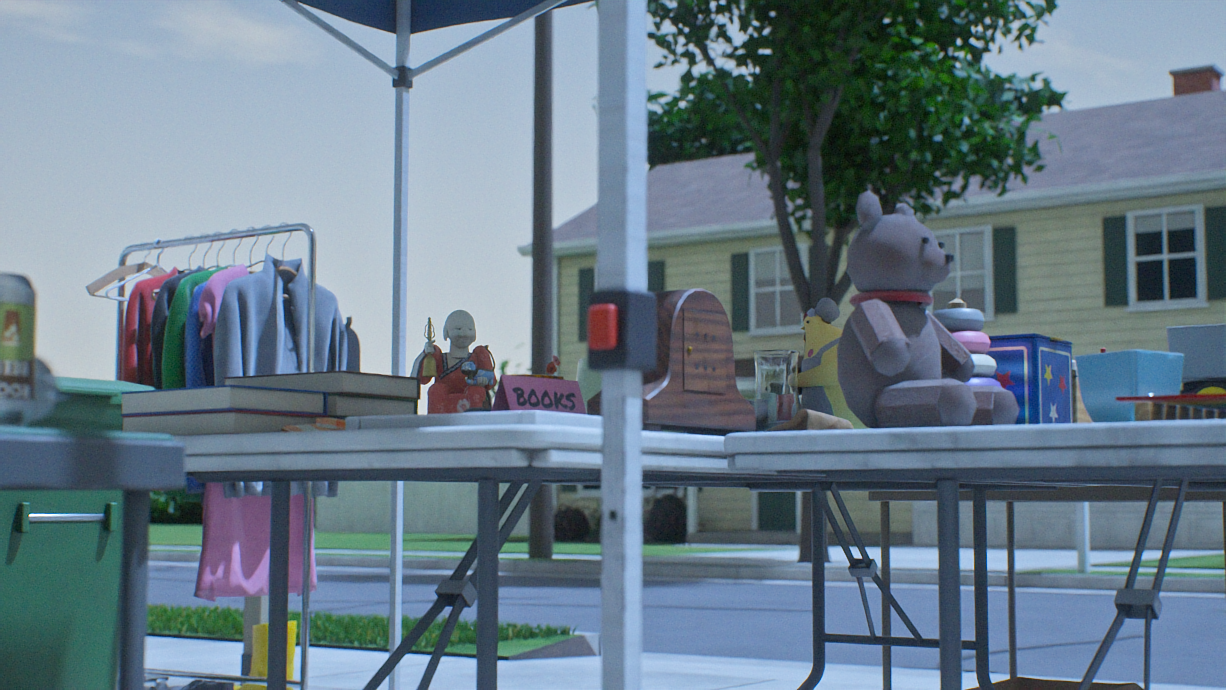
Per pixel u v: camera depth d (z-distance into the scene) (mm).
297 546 5133
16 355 1293
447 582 2159
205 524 4851
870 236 1932
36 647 4502
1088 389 1900
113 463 1318
